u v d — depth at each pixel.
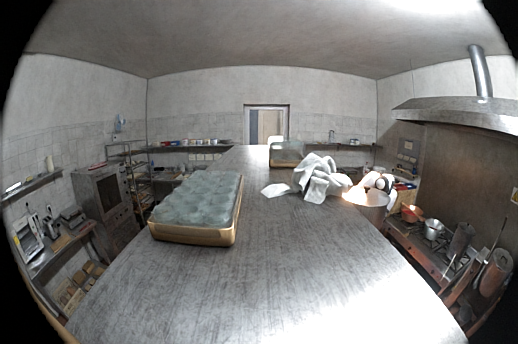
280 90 3.063
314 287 0.168
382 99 2.933
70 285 0.605
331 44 1.833
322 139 3.286
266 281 0.182
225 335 0.103
